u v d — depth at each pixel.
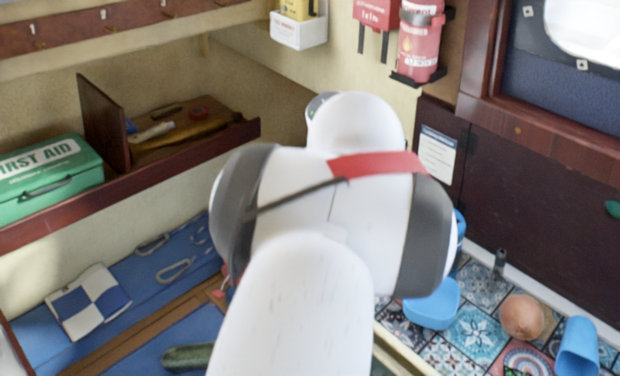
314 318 0.335
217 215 0.436
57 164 1.264
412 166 0.485
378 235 0.424
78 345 1.262
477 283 1.049
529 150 0.998
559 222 0.990
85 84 1.400
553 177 0.977
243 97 1.911
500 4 0.987
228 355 0.337
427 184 0.465
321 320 0.336
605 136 0.934
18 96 1.430
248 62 1.912
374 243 0.423
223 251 0.435
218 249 0.441
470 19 1.016
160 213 1.563
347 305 0.347
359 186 0.443
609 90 0.922
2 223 1.170
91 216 1.397
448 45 1.089
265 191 0.434
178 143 1.490
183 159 1.446
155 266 1.477
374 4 1.134
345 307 0.346
